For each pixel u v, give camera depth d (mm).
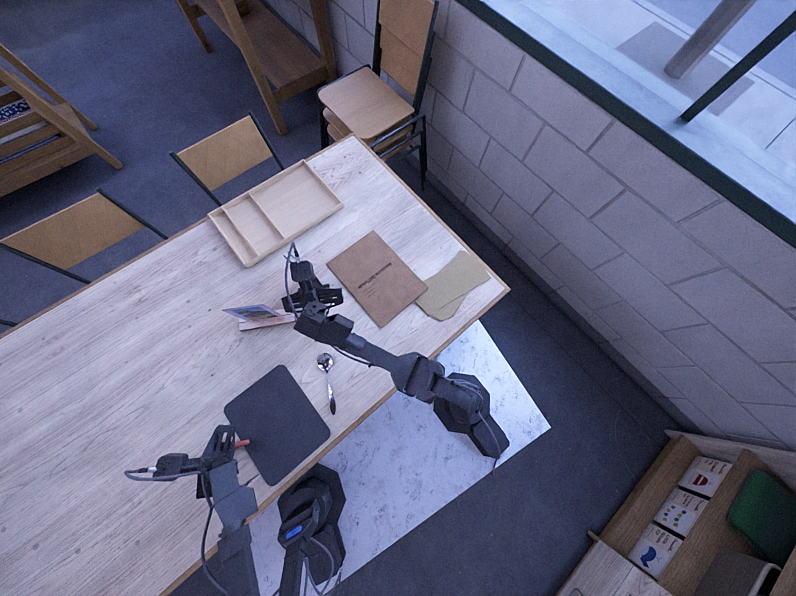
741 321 949
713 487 1189
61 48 2201
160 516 669
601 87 852
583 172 1053
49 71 2118
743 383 1077
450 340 833
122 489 683
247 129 1058
